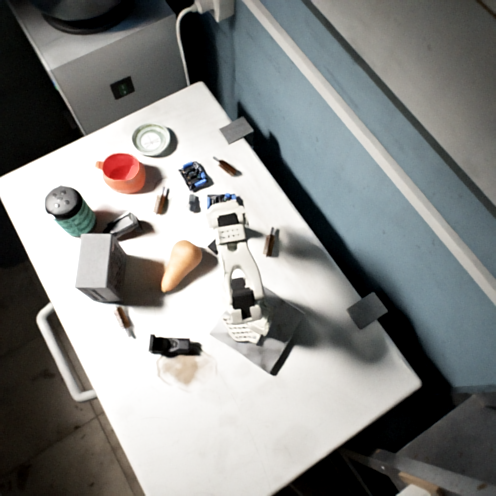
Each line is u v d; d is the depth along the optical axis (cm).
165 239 98.8
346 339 91.9
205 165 105.5
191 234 99.4
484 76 51.9
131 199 102.1
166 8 106.4
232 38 108.4
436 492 58.4
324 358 90.5
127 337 91.2
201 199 102.4
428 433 83.9
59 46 101.8
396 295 101.9
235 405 87.1
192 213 101.1
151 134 107.3
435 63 57.3
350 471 146.3
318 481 159.4
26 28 103.3
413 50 59.5
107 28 103.4
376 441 116.4
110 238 85.4
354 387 88.7
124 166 104.8
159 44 110.8
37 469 159.1
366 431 117.2
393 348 91.5
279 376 89.1
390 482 113.2
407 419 118.4
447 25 52.8
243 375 89.1
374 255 101.3
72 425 164.3
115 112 122.6
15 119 158.6
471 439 83.7
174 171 104.8
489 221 63.5
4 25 128.1
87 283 82.2
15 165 177.7
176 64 120.1
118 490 157.3
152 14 105.6
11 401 166.8
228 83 126.6
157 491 81.7
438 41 55.1
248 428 85.7
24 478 158.0
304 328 92.5
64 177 103.8
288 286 95.6
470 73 53.4
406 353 114.0
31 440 162.3
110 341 90.9
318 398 87.8
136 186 99.9
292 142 108.9
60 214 86.5
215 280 95.8
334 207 106.9
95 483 157.9
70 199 87.3
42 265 96.2
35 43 101.8
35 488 157.0
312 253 98.3
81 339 90.9
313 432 85.6
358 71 72.1
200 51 133.4
